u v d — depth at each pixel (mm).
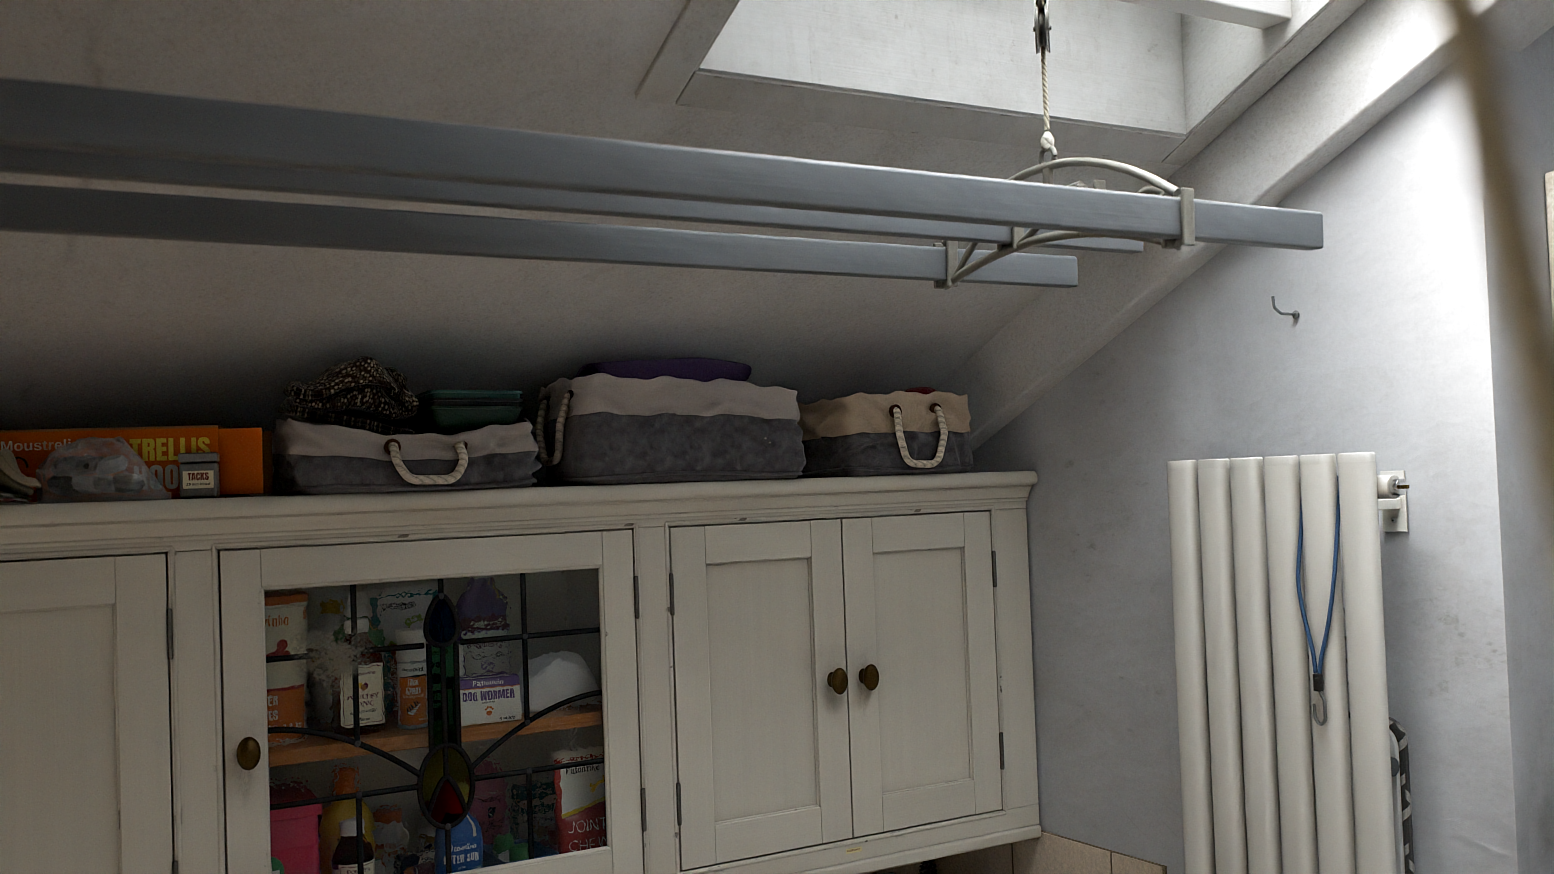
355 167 1030
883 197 1270
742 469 2143
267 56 1426
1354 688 1768
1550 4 1701
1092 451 2329
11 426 1935
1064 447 2387
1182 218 1459
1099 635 2322
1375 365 1867
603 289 1997
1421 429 1811
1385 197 1850
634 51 1556
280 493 1905
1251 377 2046
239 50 1409
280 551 1821
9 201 1265
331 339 1936
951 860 2660
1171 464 2026
